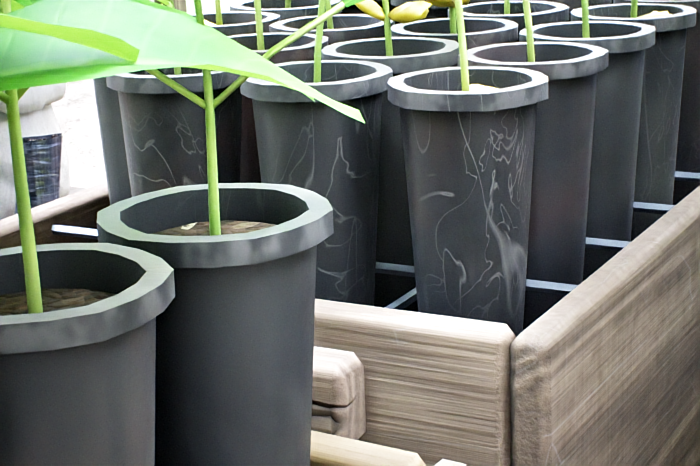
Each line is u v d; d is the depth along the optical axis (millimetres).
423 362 383
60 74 195
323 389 380
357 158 415
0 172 3071
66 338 220
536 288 428
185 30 227
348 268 421
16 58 211
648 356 441
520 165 394
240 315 263
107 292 252
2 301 245
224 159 441
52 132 3152
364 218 422
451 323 380
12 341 218
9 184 3081
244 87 416
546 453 373
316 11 570
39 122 3113
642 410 439
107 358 227
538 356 367
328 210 273
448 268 397
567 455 384
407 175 404
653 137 514
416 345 383
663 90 512
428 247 399
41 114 3120
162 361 267
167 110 430
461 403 380
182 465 271
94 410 227
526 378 369
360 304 427
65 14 225
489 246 394
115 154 503
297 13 567
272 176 418
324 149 410
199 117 431
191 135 432
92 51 214
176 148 433
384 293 466
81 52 213
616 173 476
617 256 431
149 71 267
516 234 398
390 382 389
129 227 282
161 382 268
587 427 396
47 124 3137
